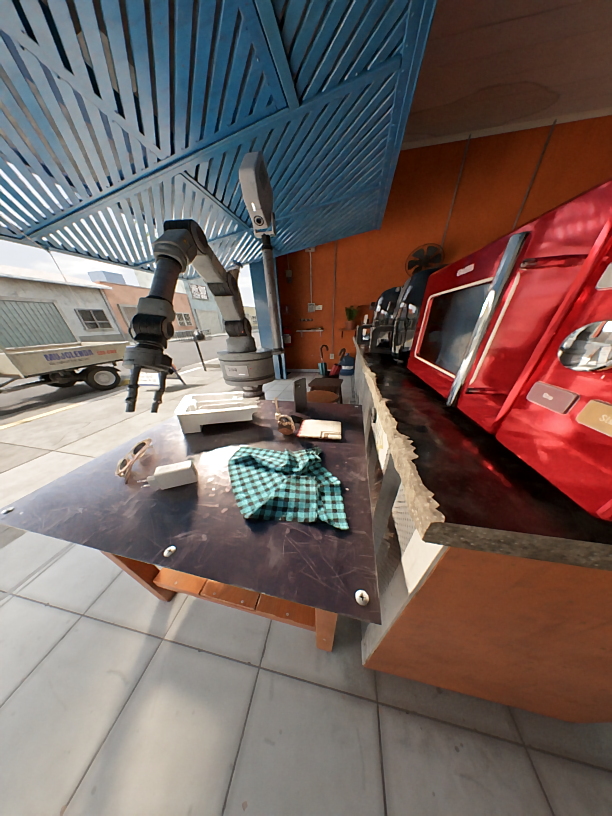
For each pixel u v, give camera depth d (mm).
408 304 562
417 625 332
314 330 3408
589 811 410
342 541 327
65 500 421
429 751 471
